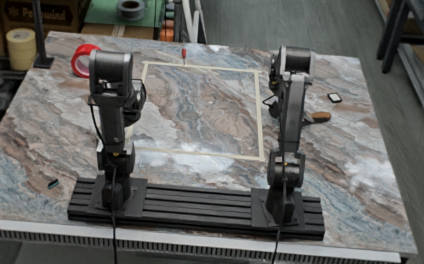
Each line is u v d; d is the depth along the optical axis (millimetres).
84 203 1419
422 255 2377
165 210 1421
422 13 2844
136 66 1997
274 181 1346
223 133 1739
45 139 1658
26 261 1932
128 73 1155
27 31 2447
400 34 3300
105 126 1232
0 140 1641
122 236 1400
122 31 2478
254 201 1459
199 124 1766
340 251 1413
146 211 1423
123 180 1373
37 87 1857
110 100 1170
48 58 1975
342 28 3904
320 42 3730
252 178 1592
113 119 1211
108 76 1160
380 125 3066
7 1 2409
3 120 1712
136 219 1420
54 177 1539
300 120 1328
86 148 1640
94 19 2542
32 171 1551
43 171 1554
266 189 1496
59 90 1852
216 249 1409
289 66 1347
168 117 1782
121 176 1368
